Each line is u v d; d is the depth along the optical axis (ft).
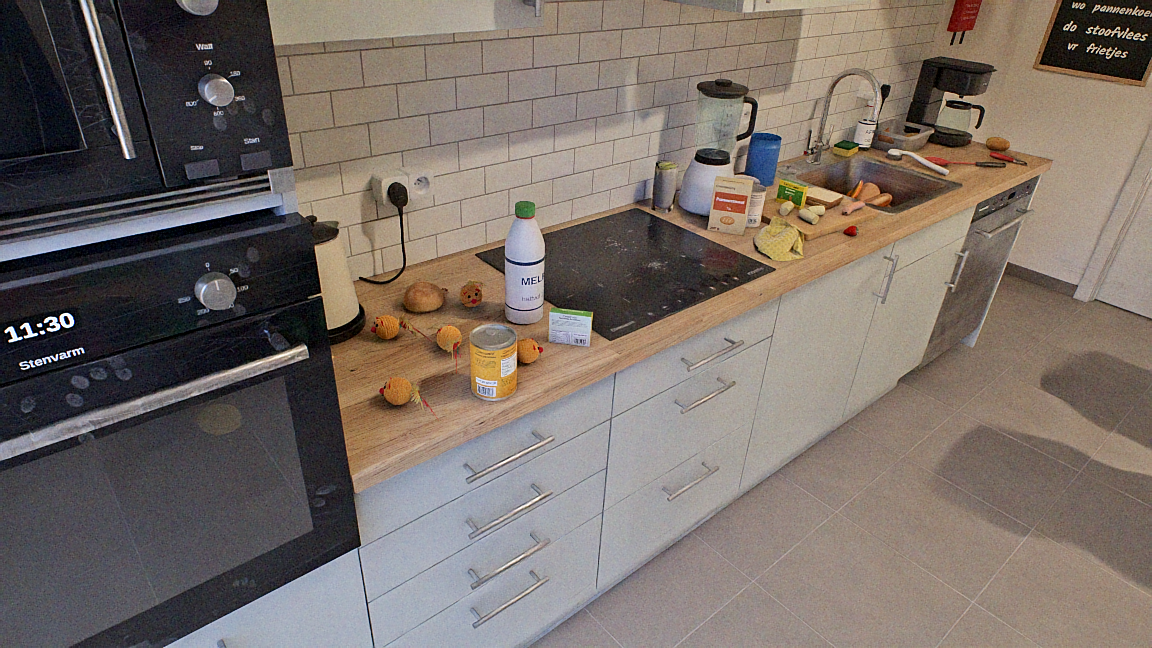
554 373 4.531
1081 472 8.501
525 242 4.726
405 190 5.164
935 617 6.604
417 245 5.731
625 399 5.152
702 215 6.988
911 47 9.703
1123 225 11.727
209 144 2.619
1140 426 9.355
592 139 6.511
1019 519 7.761
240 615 3.626
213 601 3.378
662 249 6.234
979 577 7.038
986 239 9.206
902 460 8.524
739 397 6.357
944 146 9.720
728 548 7.205
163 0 2.345
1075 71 11.525
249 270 2.820
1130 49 10.932
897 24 9.208
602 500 5.533
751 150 7.767
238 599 3.472
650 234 6.512
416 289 5.069
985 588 6.928
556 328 4.785
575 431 4.906
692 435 6.068
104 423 2.503
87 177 2.411
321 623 4.039
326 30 3.559
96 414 2.485
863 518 7.660
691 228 6.738
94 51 2.174
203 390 2.694
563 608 5.844
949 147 9.688
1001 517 7.775
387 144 5.189
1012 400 9.731
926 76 9.584
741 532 7.401
